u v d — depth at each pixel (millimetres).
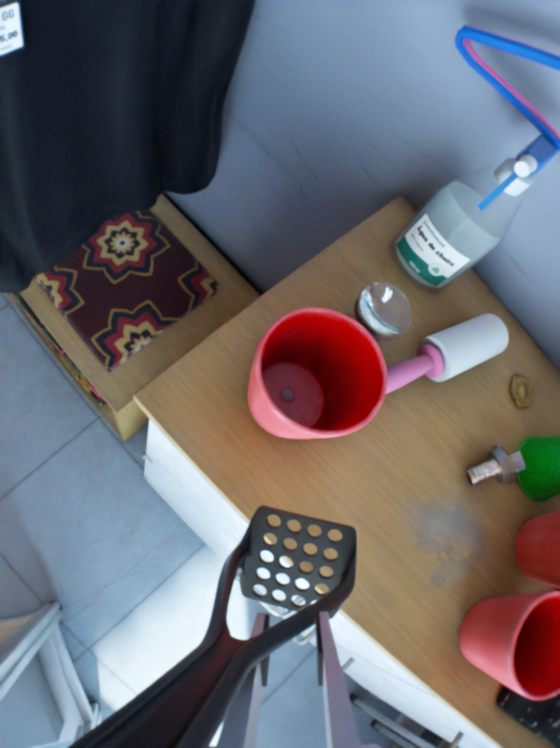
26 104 322
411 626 392
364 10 428
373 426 450
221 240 989
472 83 410
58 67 323
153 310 903
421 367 448
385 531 417
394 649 380
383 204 616
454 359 448
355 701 1082
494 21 345
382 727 1021
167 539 1134
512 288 547
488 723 375
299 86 571
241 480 395
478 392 505
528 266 509
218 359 426
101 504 1113
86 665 958
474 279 565
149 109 456
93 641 986
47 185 438
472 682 387
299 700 1073
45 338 1103
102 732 73
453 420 482
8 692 695
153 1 326
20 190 407
